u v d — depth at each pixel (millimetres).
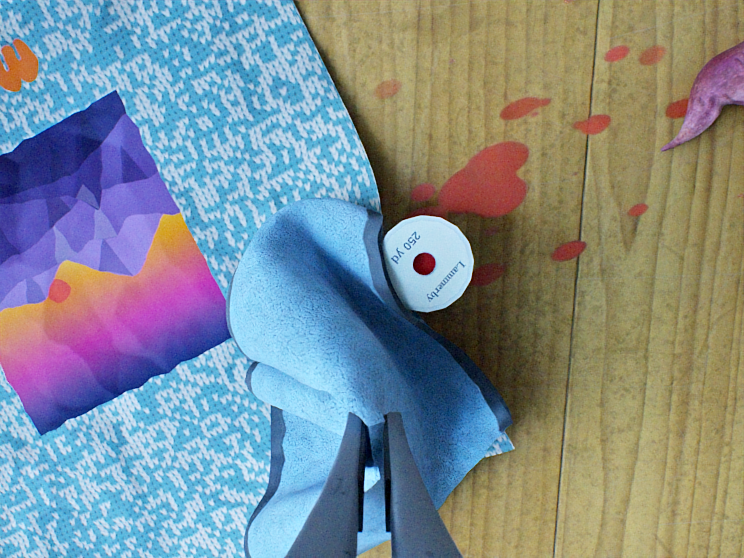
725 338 213
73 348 227
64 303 225
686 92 204
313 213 191
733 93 186
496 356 219
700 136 206
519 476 224
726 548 223
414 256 172
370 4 207
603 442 221
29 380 230
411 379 204
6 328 228
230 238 218
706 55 202
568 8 203
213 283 220
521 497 225
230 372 224
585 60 205
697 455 219
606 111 207
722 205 208
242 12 208
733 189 207
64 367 228
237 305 178
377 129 212
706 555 223
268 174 214
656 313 214
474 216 214
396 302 170
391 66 209
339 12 208
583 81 206
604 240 212
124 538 235
